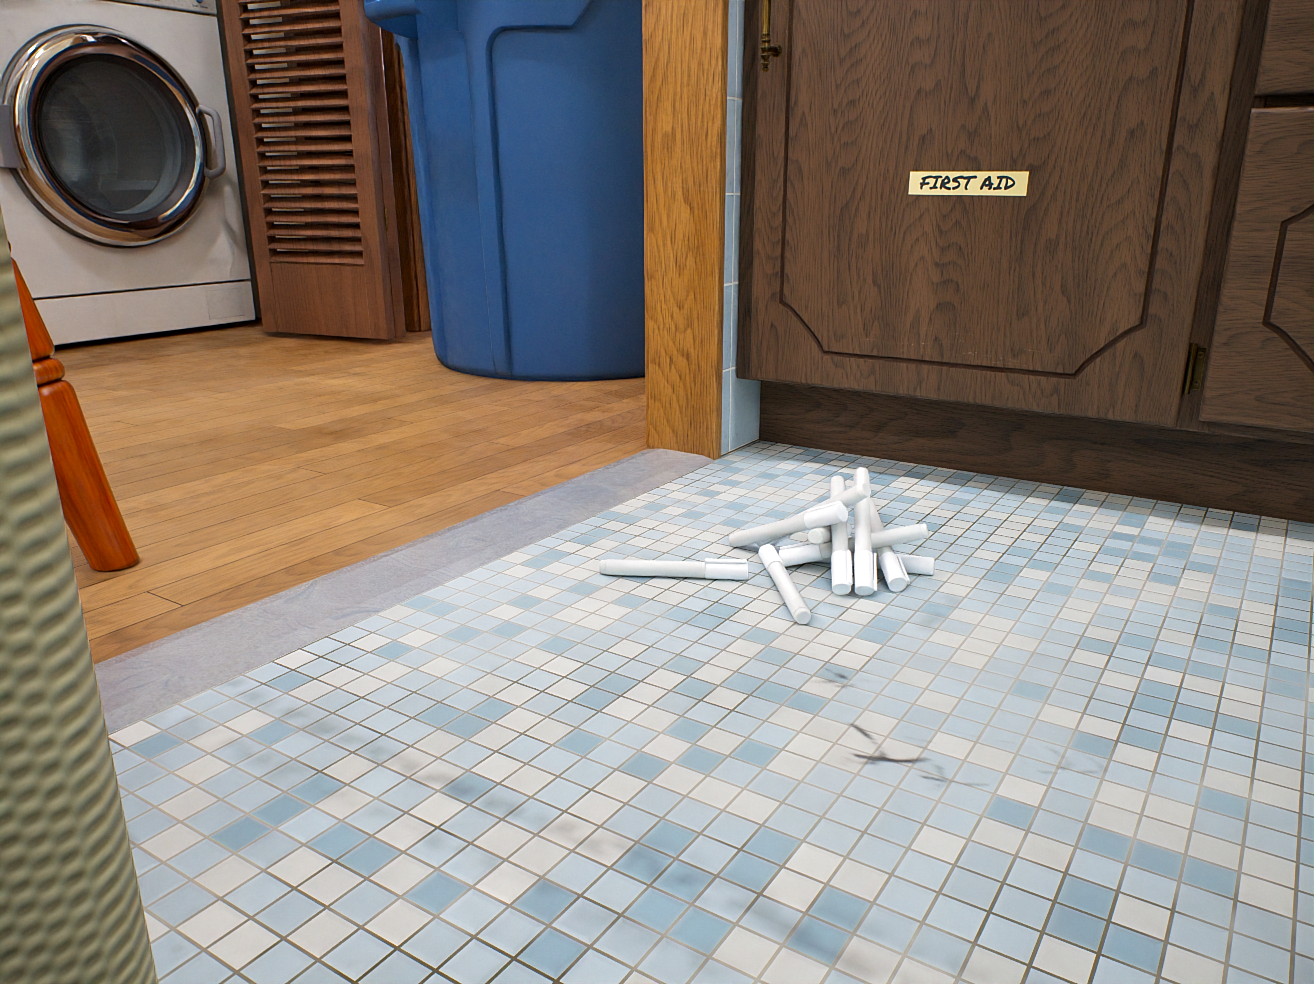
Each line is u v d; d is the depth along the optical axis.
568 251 1.711
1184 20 0.909
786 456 1.299
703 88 1.154
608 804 0.571
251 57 2.148
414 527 1.036
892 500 1.117
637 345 1.801
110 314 2.217
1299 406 0.938
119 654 0.757
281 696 0.693
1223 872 0.513
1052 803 0.571
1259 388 0.953
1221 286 0.952
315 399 1.657
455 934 0.473
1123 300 0.998
